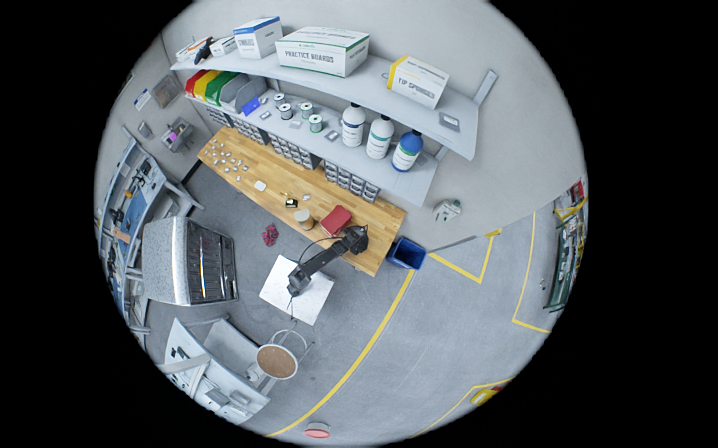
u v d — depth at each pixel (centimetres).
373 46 46.2
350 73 43.4
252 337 160.0
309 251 202.0
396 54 45.1
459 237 112.5
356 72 43.7
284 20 47.2
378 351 158.7
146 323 129.7
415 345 159.6
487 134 48.6
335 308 178.6
